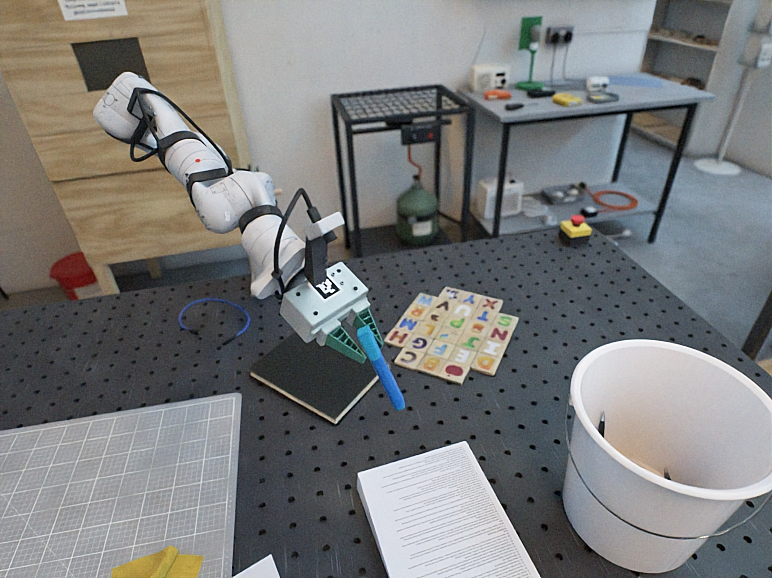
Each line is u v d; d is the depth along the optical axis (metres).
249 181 0.695
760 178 3.725
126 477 0.897
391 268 1.453
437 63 2.641
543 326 1.208
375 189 2.983
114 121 0.799
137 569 0.757
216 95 1.794
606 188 3.154
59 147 1.756
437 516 0.784
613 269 1.402
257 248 0.660
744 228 3.097
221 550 0.779
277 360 1.113
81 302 1.374
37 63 1.608
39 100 1.671
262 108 2.570
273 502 0.849
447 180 3.060
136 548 0.786
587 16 2.675
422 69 2.642
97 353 1.190
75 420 1.014
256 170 2.336
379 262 1.484
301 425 0.986
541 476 0.869
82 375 1.128
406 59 2.593
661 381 0.788
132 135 0.817
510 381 1.062
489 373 1.076
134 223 1.996
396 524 0.775
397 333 1.200
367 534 0.795
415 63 2.616
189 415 1.015
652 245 2.967
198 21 1.649
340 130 2.730
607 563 0.741
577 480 0.730
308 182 2.861
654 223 2.917
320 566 0.756
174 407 1.034
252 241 0.662
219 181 0.701
